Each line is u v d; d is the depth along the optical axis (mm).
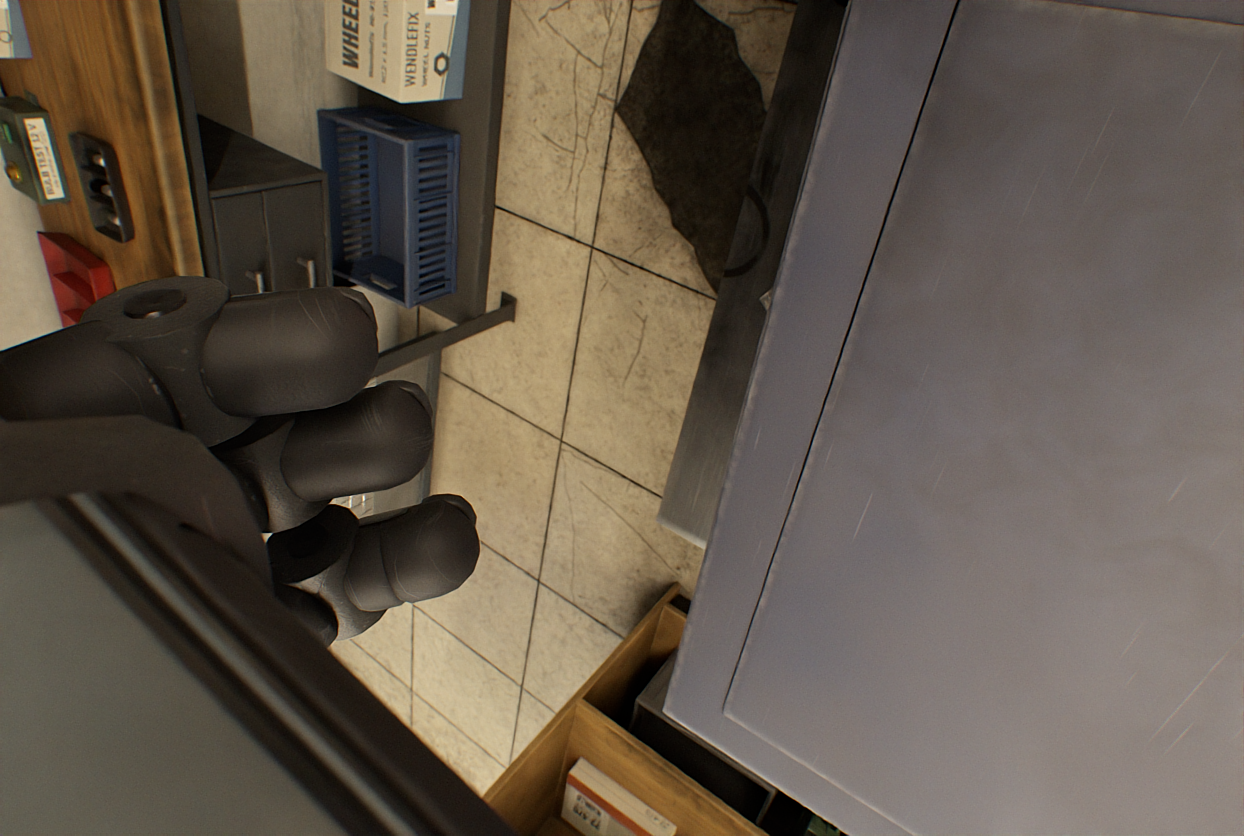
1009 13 235
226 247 1226
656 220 1651
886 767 391
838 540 351
